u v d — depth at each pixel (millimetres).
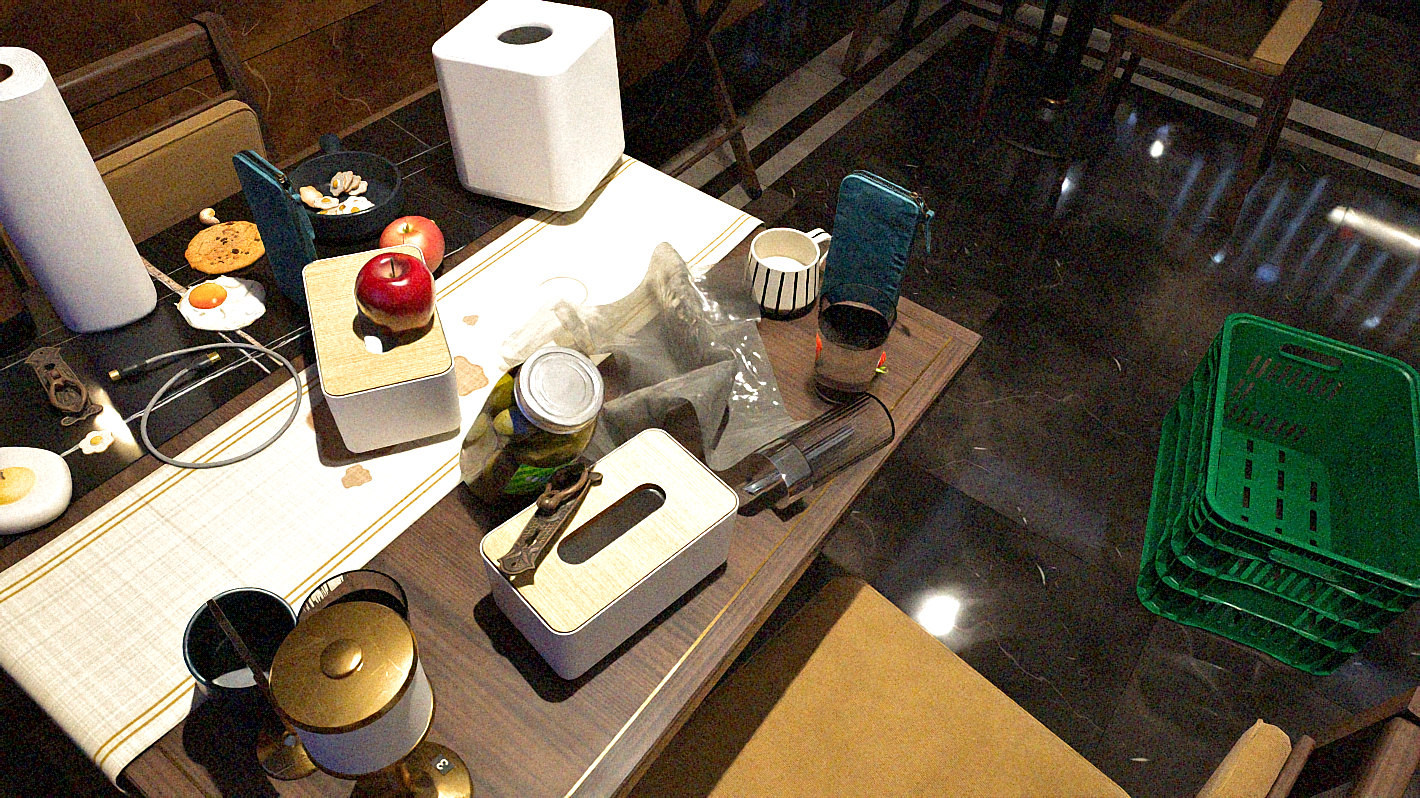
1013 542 1856
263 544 888
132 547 877
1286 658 1715
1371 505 1773
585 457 981
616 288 1156
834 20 3258
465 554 895
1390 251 2570
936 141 2792
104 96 1206
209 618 734
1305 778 816
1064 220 2571
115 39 1523
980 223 2539
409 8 1960
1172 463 1916
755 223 1252
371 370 907
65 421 964
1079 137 2655
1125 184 2705
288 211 963
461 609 857
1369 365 1845
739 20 3004
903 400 1063
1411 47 3394
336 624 578
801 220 2499
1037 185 2674
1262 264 2496
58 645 807
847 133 2791
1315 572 1557
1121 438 2056
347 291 978
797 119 2825
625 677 824
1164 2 2411
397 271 911
